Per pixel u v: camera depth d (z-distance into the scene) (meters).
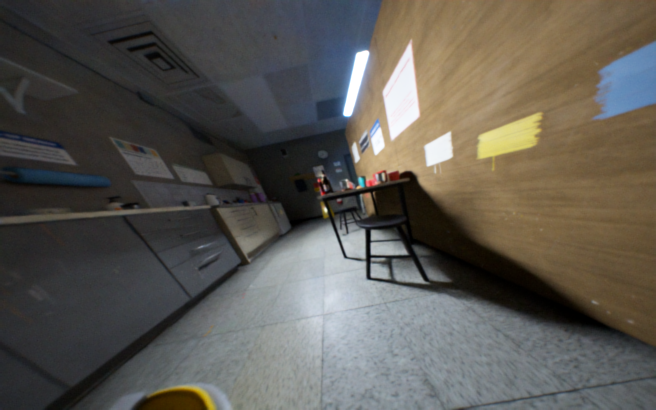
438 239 0.860
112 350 0.511
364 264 0.930
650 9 0.215
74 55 1.043
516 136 0.396
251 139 2.872
